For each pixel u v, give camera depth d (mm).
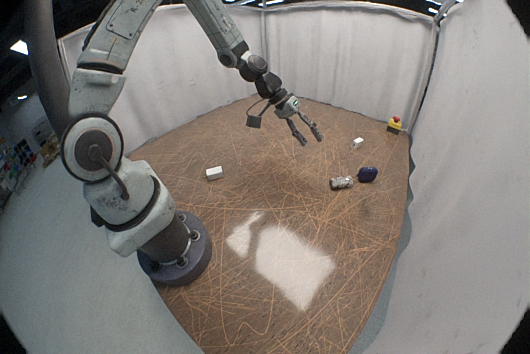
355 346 503
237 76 974
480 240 76
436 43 3782
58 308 389
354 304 226
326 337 189
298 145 615
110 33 90
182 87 752
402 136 665
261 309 240
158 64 597
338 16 595
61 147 87
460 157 184
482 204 90
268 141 645
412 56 477
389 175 470
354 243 322
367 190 432
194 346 553
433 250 167
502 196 57
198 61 738
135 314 630
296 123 756
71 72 300
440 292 104
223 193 456
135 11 97
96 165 122
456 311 59
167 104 733
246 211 408
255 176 501
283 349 181
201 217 398
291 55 931
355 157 548
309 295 253
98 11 2927
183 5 479
